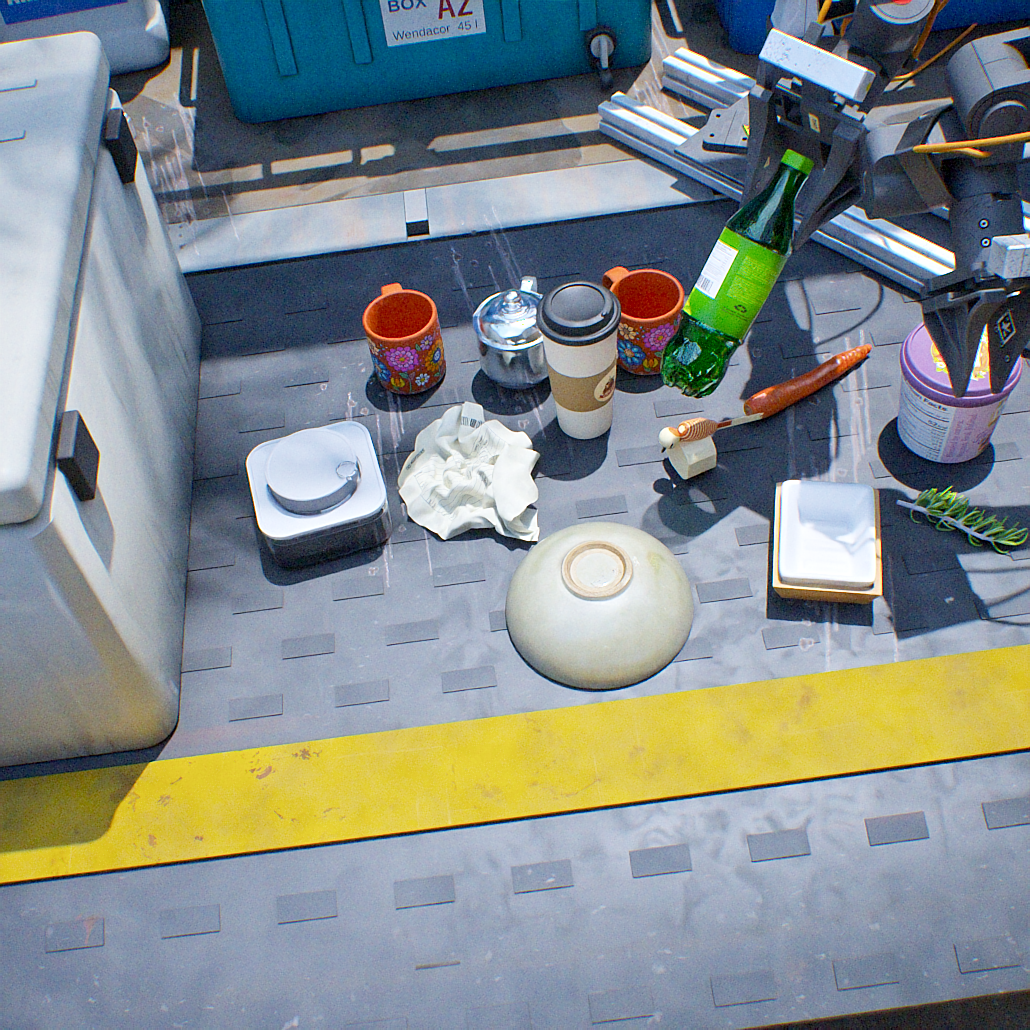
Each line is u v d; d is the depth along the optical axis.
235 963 1.097
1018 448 1.330
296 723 1.213
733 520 1.308
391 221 1.643
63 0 1.799
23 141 1.156
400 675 1.234
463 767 1.162
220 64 1.742
